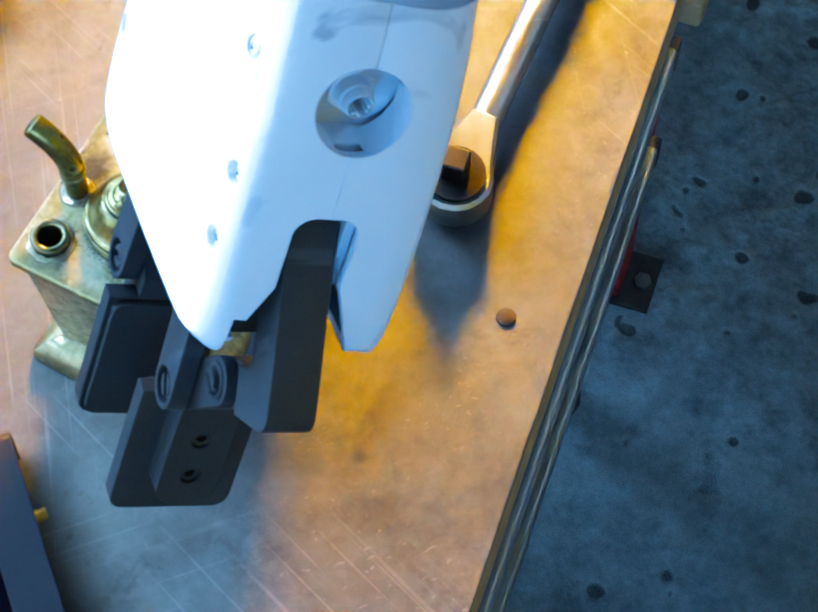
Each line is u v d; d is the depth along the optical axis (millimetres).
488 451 1046
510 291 1085
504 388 1061
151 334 566
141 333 565
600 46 1152
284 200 467
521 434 1051
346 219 476
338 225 485
